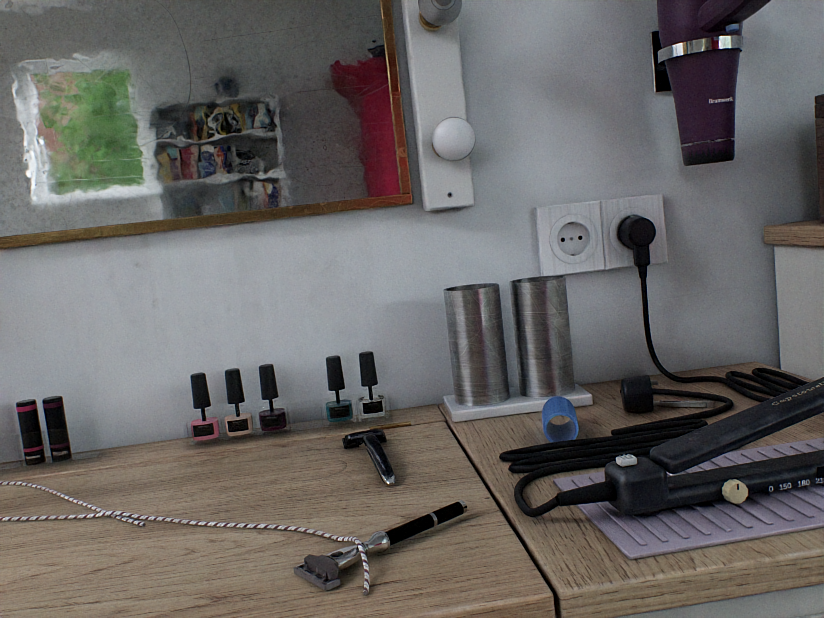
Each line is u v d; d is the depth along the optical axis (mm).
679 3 836
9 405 900
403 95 913
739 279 982
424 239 933
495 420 842
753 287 985
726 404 786
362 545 534
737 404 805
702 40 828
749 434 551
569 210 939
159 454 854
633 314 971
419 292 939
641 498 540
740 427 554
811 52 962
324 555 526
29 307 892
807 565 482
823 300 878
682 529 524
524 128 933
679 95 866
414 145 921
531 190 941
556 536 541
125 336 907
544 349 859
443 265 939
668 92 948
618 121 945
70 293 895
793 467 565
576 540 532
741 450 661
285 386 933
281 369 930
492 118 928
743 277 982
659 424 748
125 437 918
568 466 663
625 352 975
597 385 945
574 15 926
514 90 927
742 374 902
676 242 968
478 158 931
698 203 966
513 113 930
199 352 918
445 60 885
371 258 929
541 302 853
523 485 634
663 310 975
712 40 826
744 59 954
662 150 954
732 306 984
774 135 968
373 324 937
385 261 931
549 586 489
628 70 940
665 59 859
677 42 847
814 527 510
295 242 917
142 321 907
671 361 983
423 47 881
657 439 718
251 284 916
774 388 832
